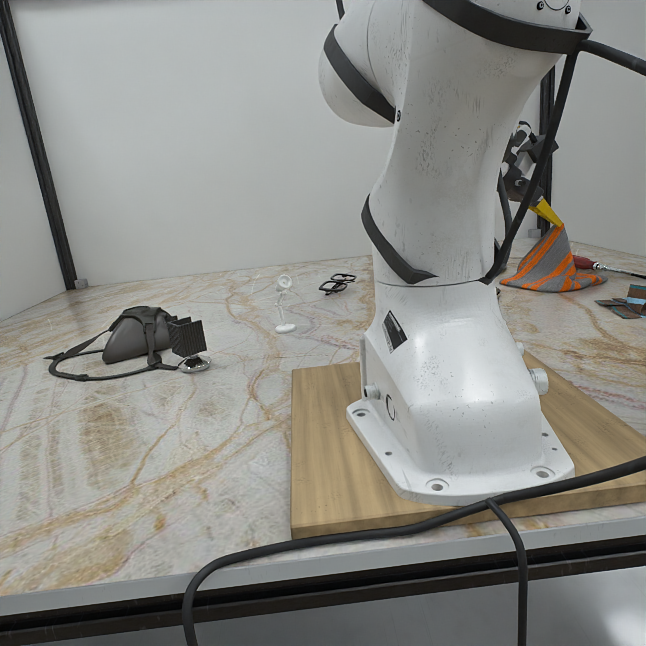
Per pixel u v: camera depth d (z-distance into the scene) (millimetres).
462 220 387
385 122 445
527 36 292
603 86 1216
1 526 408
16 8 1331
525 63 309
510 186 919
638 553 367
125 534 382
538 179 353
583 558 366
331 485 386
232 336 865
